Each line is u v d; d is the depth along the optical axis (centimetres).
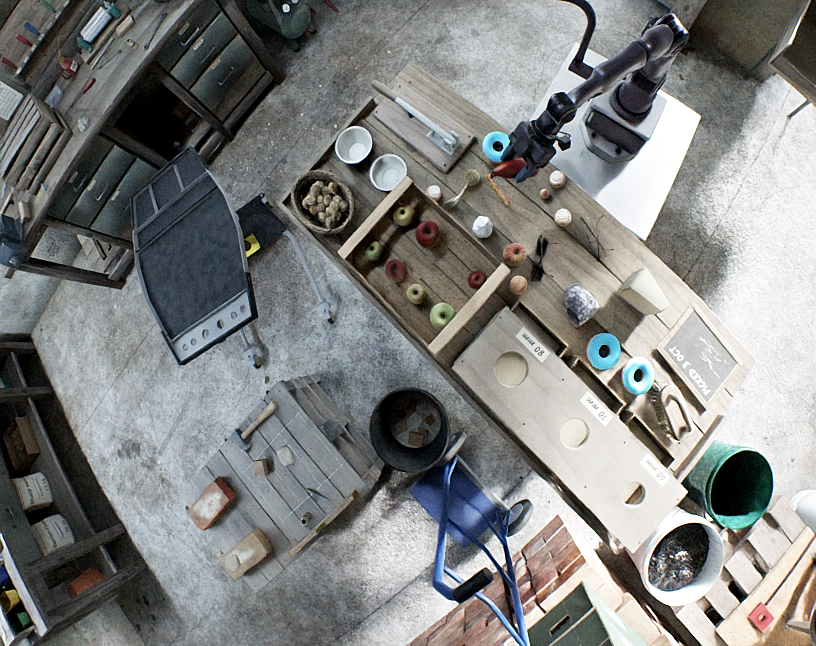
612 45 178.6
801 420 121.6
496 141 108.7
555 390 82.3
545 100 122.2
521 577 135.7
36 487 203.3
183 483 210.2
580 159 115.9
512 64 194.0
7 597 139.6
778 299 134.8
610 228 97.2
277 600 182.5
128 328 240.1
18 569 142.1
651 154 108.7
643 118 94.1
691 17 143.4
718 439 135.4
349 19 229.6
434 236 104.7
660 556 113.8
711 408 80.9
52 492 213.7
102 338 246.5
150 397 226.3
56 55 167.7
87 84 160.9
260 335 210.5
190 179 151.5
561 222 98.9
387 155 115.3
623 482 73.7
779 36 122.8
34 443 221.4
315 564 180.7
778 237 138.3
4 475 175.9
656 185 107.0
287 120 228.9
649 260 92.6
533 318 98.6
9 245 148.2
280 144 227.3
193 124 228.4
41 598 141.9
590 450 77.5
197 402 215.6
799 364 126.3
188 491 159.6
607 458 75.9
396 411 176.0
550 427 81.2
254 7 218.7
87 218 188.3
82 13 163.7
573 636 91.2
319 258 207.7
